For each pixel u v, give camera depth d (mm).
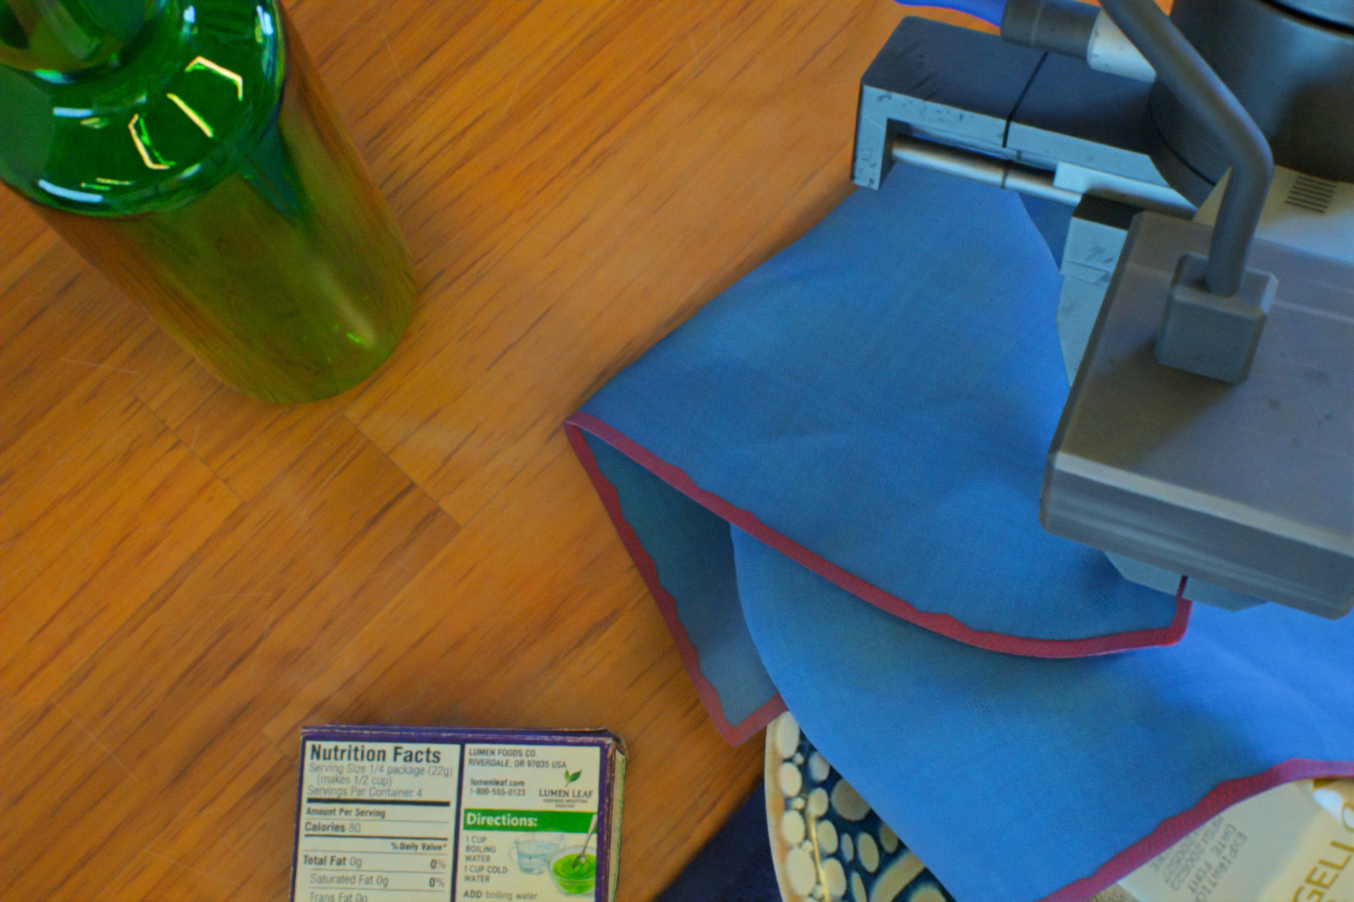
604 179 466
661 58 473
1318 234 246
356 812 404
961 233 425
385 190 466
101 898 429
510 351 456
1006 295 414
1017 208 430
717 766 434
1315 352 230
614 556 445
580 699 438
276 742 436
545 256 462
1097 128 294
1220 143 193
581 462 448
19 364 457
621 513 446
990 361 404
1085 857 352
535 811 401
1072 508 237
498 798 403
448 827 402
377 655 440
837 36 474
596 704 437
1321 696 348
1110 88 303
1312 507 221
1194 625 371
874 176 313
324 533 447
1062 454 228
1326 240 245
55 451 452
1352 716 343
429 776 405
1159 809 340
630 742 435
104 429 453
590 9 476
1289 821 324
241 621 442
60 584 445
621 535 445
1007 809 364
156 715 438
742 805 428
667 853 430
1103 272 300
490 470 450
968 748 368
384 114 470
